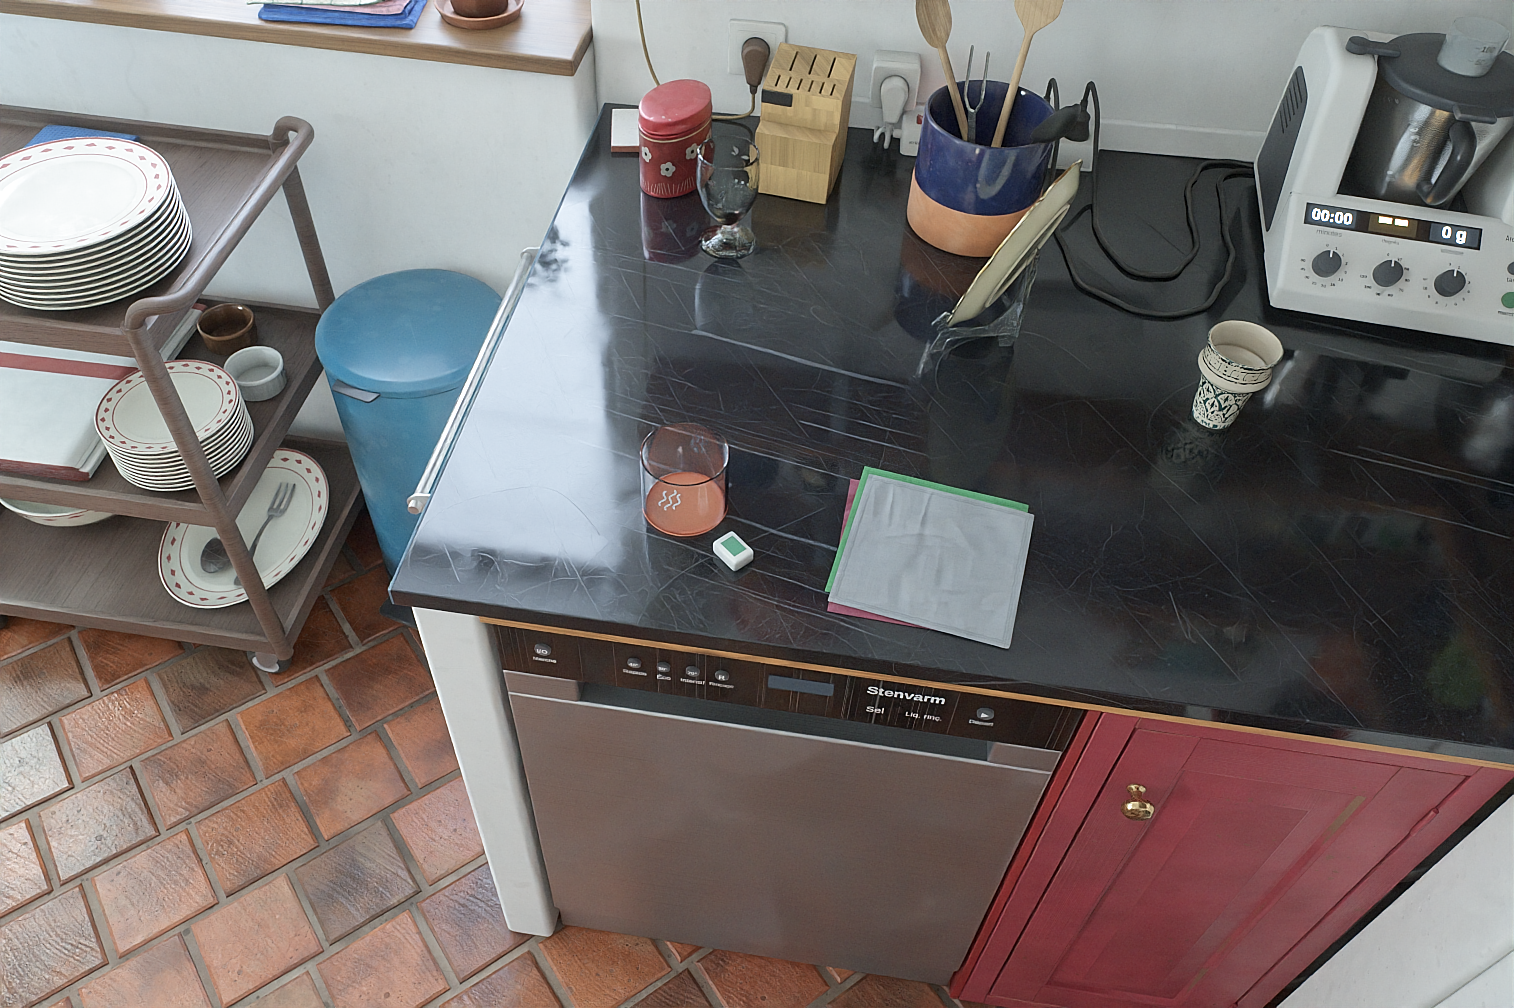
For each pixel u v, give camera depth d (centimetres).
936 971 171.1
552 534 118.2
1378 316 143.0
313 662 209.1
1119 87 164.6
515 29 165.5
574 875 160.5
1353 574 118.9
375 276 198.4
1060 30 159.4
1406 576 119.0
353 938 177.2
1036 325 143.3
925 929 156.9
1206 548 120.4
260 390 185.6
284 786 192.8
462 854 186.3
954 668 109.3
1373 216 142.9
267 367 191.9
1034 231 123.0
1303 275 142.9
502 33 164.6
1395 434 132.9
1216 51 159.5
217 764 195.0
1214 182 166.1
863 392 134.0
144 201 149.2
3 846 184.1
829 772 129.4
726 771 132.6
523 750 135.8
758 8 161.3
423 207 186.2
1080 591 116.0
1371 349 142.8
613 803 142.6
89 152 156.1
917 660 109.8
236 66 172.0
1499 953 111.2
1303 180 143.6
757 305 143.7
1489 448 132.0
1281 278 143.3
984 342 140.8
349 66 169.3
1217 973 154.1
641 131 152.2
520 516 119.6
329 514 215.5
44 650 208.3
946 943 159.4
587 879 160.8
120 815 188.3
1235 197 163.8
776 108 153.9
